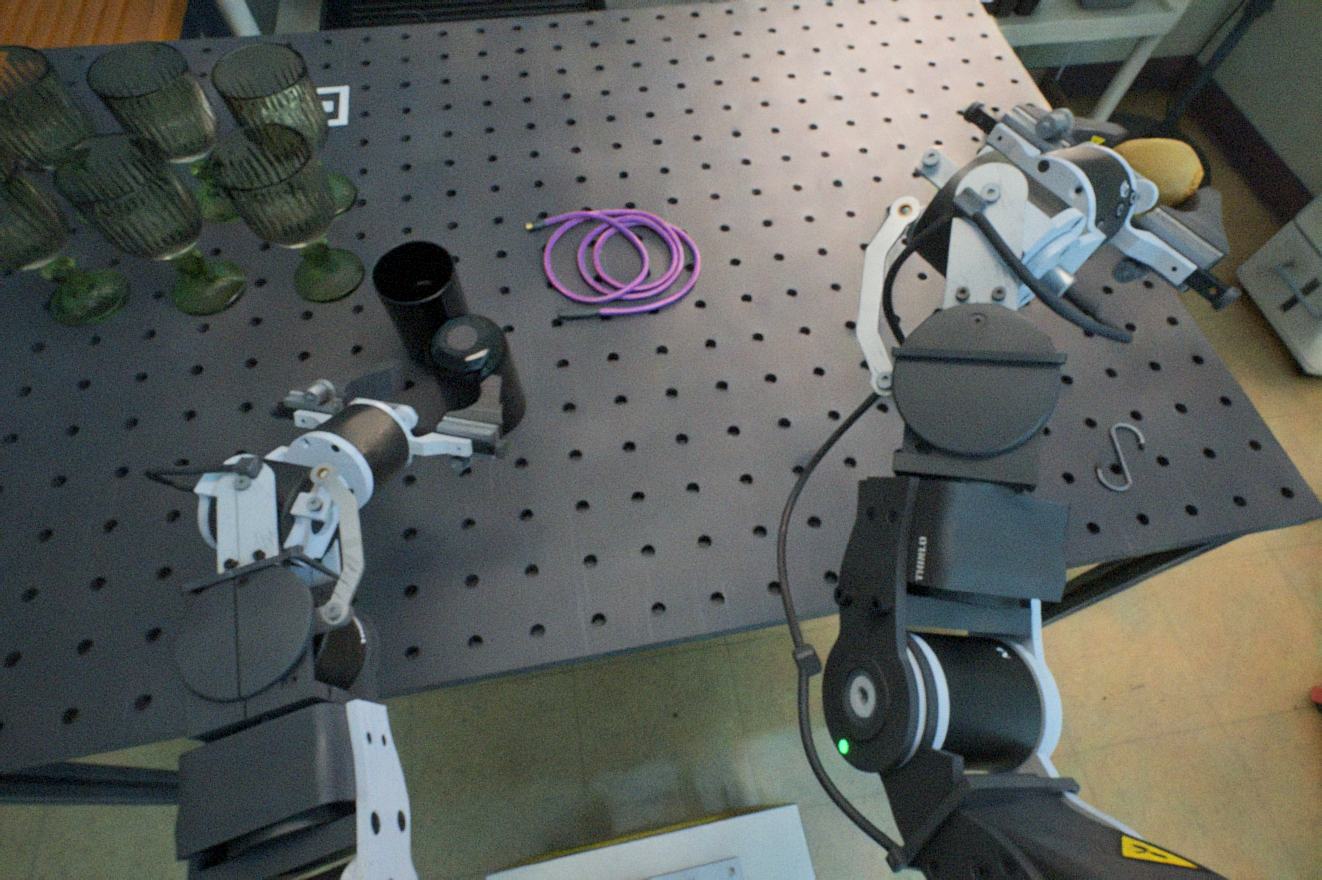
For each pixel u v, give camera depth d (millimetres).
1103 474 659
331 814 300
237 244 751
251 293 721
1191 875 213
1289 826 1237
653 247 773
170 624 558
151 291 716
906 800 265
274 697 306
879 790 1237
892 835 1203
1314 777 1277
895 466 289
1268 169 1984
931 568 270
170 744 1226
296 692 307
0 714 522
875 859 1185
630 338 712
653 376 691
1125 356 727
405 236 767
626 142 854
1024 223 286
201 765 300
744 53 951
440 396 670
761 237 787
